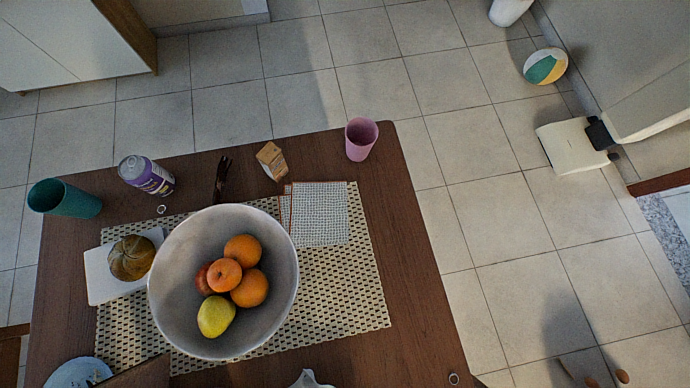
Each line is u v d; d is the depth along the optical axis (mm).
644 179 1416
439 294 601
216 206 555
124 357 557
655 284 1343
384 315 585
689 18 1155
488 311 1296
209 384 545
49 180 565
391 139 714
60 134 1547
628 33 1368
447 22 1833
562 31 1688
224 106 1616
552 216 1440
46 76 1505
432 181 1490
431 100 1646
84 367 549
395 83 1680
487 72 1714
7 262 1335
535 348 1252
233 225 596
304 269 611
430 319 585
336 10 1853
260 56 1729
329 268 614
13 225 1390
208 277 493
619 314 1300
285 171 663
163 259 538
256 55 1731
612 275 1354
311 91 1655
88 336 567
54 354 557
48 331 569
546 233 1412
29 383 541
